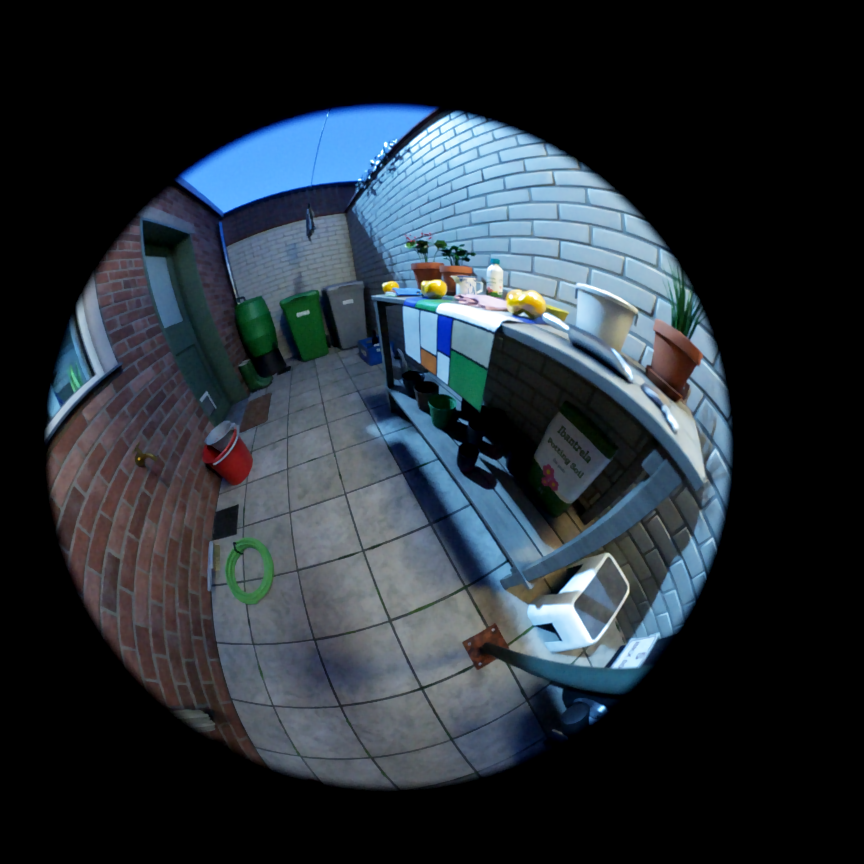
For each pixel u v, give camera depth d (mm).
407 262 1083
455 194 413
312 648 489
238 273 1543
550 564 346
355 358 2217
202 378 1367
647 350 191
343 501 956
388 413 1397
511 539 548
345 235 1727
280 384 2026
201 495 863
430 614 573
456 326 416
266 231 1294
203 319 1184
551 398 616
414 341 641
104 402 239
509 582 541
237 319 1679
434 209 578
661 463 98
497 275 498
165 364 671
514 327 290
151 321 476
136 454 433
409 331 644
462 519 826
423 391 1067
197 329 1209
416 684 378
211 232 820
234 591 592
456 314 404
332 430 1337
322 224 1508
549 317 264
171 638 218
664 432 88
